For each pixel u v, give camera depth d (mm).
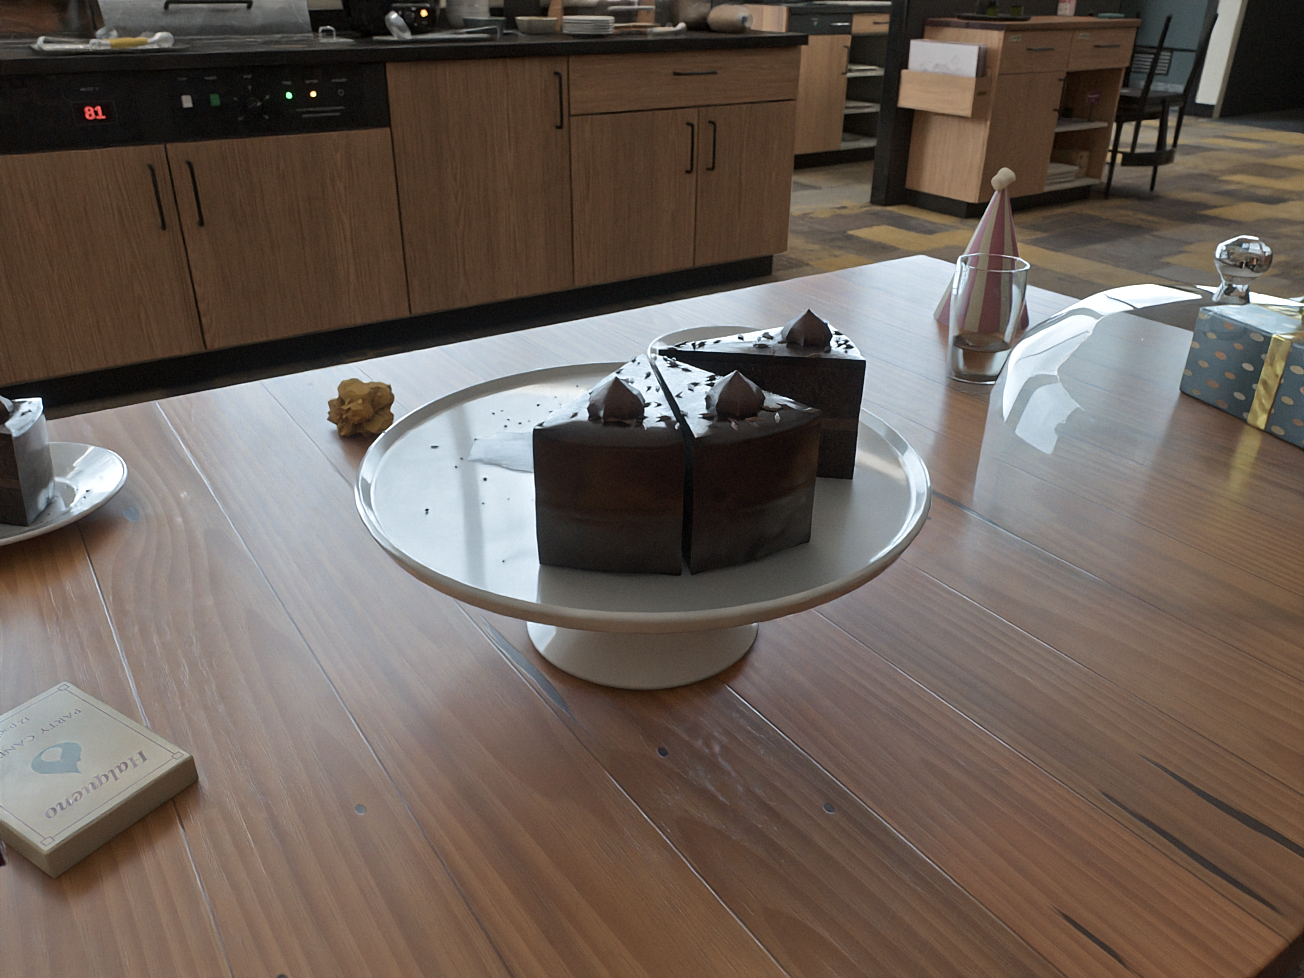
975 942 427
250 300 2926
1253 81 8887
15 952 418
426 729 542
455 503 545
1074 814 493
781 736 541
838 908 442
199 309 2857
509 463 587
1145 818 491
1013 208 5260
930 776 515
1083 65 5030
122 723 520
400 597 655
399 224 3087
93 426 891
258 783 505
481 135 3124
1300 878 459
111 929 428
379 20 3158
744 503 474
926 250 4502
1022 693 575
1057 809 496
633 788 505
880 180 5291
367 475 565
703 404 480
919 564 699
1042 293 1293
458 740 535
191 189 2727
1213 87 8672
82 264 2650
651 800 498
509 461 590
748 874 458
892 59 5031
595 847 471
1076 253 4484
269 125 2776
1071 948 425
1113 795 504
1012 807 496
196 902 441
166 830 477
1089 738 542
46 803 470
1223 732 547
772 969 414
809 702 566
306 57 2743
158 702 560
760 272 4084
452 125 3061
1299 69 9234
